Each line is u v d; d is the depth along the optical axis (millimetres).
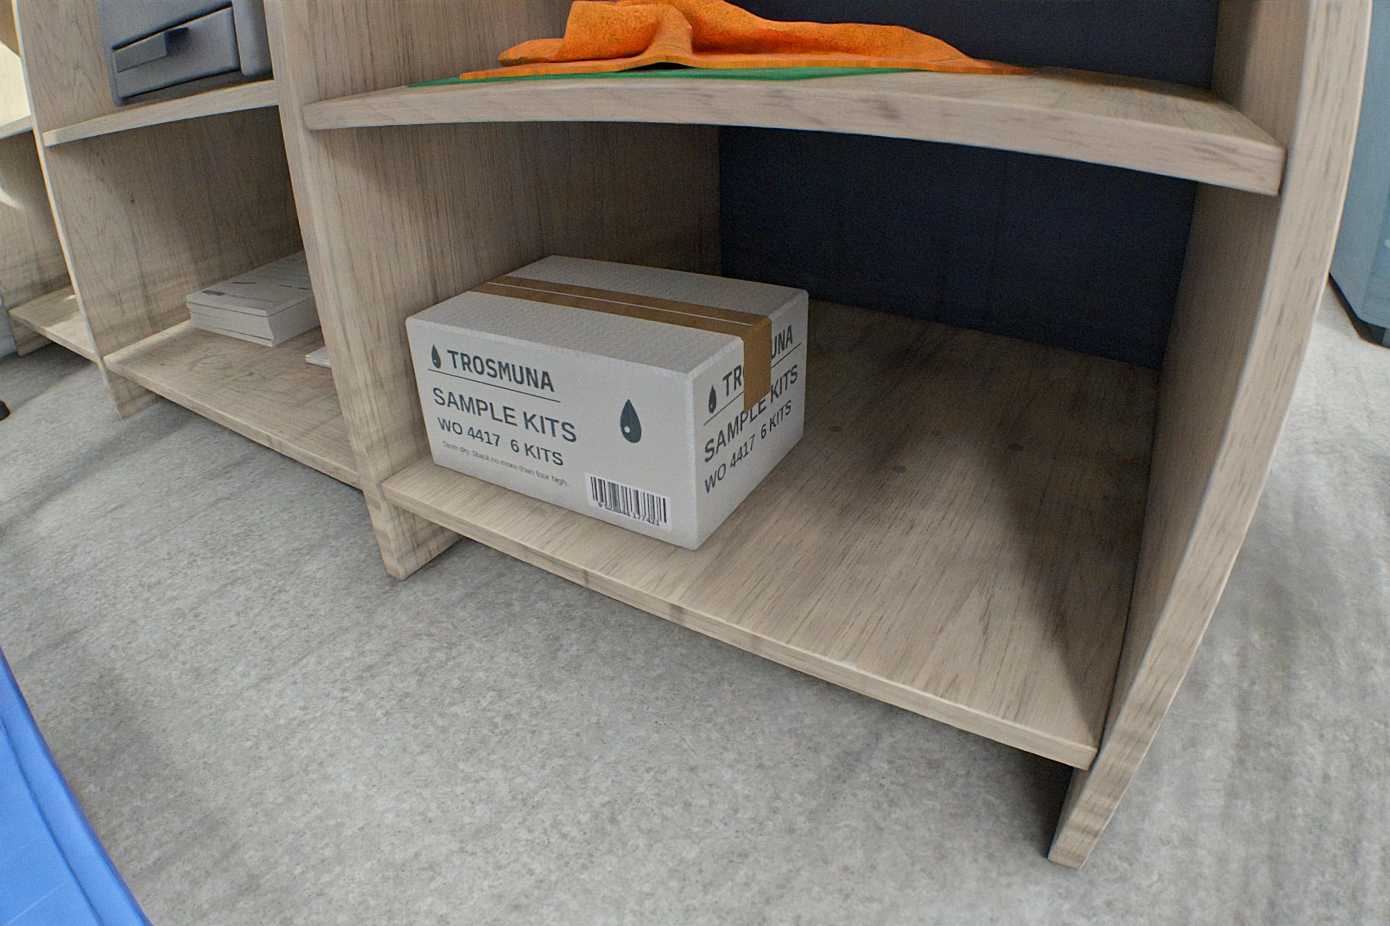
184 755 489
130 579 667
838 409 702
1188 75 617
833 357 802
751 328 525
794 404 621
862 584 493
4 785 285
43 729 496
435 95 402
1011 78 417
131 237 925
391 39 511
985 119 267
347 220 529
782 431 612
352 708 537
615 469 529
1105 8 630
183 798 456
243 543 719
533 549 541
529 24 618
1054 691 402
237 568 684
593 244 777
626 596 508
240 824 443
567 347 508
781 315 557
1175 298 721
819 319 897
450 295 635
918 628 455
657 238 869
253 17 548
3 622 603
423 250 598
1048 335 818
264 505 778
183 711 526
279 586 661
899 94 280
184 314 1028
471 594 650
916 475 602
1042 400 707
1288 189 214
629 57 492
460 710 538
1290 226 218
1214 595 290
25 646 577
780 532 545
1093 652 425
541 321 552
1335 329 1152
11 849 255
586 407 517
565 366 510
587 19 456
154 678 555
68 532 738
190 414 984
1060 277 782
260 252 1112
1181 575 296
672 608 489
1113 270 746
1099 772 362
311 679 562
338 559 695
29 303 1249
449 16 547
